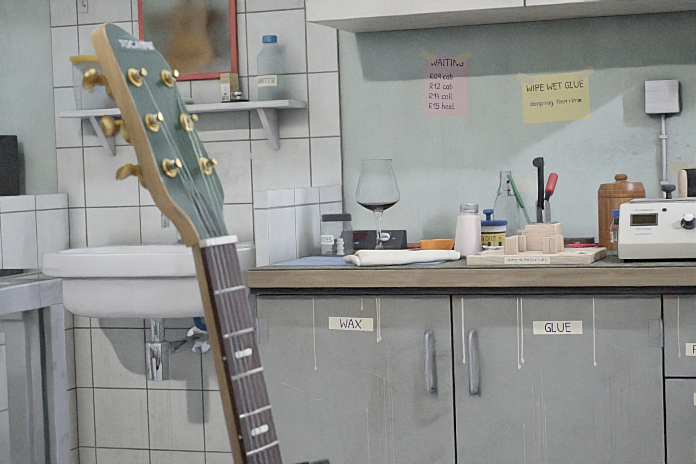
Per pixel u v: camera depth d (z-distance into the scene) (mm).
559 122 3075
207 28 3318
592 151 3055
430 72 3164
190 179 1063
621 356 2490
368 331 2645
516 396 2557
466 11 2833
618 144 3035
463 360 2585
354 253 2998
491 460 2579
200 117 3351
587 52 3047
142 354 3437
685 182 2750
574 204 3074
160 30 3359
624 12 2957
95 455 3498
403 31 3181
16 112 3527
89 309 3066
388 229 3219
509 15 2939
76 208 3478
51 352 1350
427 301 2603
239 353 1050
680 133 2991
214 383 3377
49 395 1353
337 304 2662
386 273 2585
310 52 3250
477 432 2585
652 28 2998
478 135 3137
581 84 3053
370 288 2616
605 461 2510
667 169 3004
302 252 2990
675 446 2467
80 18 3443
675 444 2467
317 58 3245
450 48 3147
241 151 3321
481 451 2585
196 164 1079
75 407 3495
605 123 3042
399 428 2635
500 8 2799
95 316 3079
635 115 3020
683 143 2990
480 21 3043
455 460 2607
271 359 2714
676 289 2430
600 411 2508
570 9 2862
